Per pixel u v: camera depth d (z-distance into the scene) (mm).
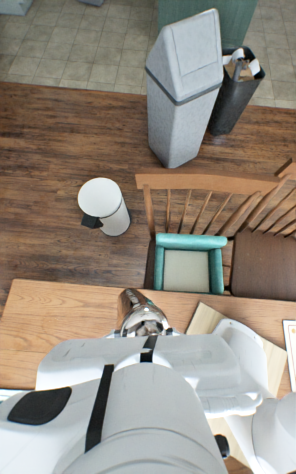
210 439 81
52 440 77
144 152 1619
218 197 1509
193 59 890
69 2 2263
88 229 1386
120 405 83
